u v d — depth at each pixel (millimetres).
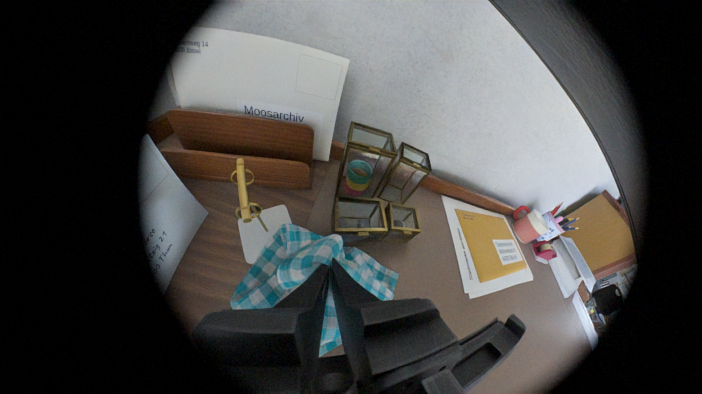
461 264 233
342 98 269
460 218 309
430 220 273
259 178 163
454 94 267
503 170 426
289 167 166
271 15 145
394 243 210
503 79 235
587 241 486
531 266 326
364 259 162
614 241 370
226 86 114
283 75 135
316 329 50
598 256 418
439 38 194
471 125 317
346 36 189
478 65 222
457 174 437
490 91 256
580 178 462
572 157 376
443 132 333
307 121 184
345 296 58
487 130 325
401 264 193
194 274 80
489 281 231
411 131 331
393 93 267
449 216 303
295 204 182
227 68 103
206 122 112
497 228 350
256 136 152
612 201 408
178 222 77
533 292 261
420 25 181
